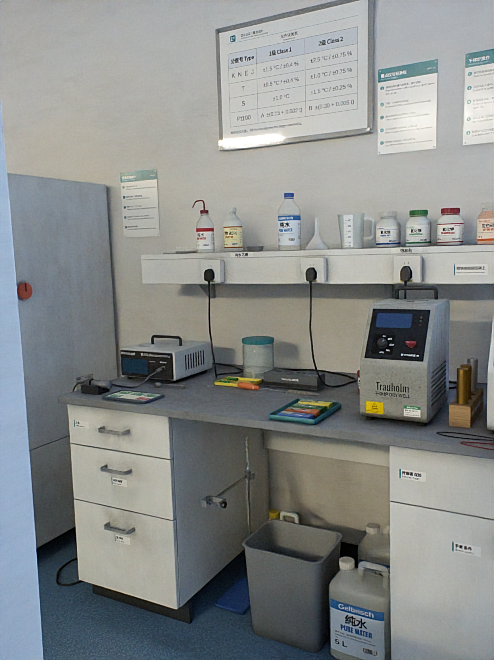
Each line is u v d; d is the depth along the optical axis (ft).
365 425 5.652
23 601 1.686
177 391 7.242
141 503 6.936
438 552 5.354
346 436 5.502
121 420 6.923
